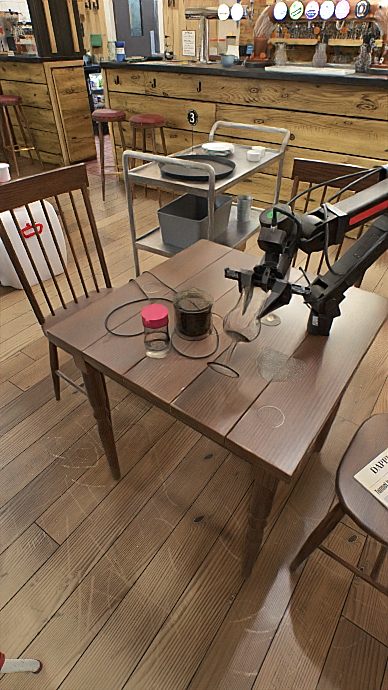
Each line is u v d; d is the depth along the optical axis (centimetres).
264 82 285.5
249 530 96.3
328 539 127.3
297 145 296.1
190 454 152.5
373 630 108.0
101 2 523.6
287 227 70.1
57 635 106.7
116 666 101.6
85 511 134.3
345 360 88.7
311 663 102.3
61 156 460.1
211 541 126.6
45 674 100.3
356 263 83.0
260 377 84.2
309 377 84.3
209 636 106.7
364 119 262.2
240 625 108.7
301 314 103.0
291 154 302.2
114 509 134.9
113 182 423.5
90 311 103.6
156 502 136.9
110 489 140.7
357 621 109.6
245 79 292.2
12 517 132.5
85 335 95.4
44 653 103.7
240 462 149.8
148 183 159.1
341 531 129.3
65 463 149.1
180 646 105.0
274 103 289.3
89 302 156.9
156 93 342.0
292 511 134.6
